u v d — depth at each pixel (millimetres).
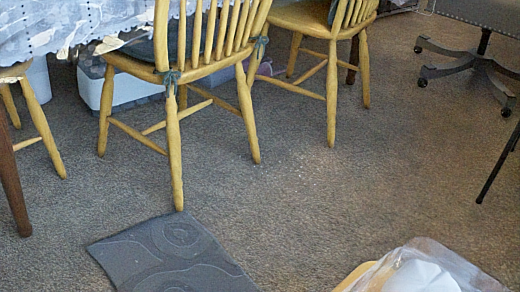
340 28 1693
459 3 2028
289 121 2010
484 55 2396
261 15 1472
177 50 1363
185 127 1915
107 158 1714
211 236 1437
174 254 1372
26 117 1885
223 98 2121
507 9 1931
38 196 1518
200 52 1420
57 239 1378
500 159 1549
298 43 2169
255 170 1729
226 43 1404
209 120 1969
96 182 1603
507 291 1338
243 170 1724
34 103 1415
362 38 1948
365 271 532
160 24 1157
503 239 1521
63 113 1929
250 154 1804
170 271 1320
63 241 1374
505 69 2394
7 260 1288
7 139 1169
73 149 1740
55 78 2163
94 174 1636
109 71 1512
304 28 1682
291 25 1699
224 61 1410
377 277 525
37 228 1404
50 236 1384
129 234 1412
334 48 1730
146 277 1294
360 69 2047
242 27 1407
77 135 1813
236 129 1931
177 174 1459
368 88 2083
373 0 1753
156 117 1957
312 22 1716
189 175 1677
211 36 1313
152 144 1495
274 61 2463
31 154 1693
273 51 2563
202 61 1389
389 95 2271
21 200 1287
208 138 1866
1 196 1498
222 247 1405
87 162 1686
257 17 1481
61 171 1576
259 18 1478
